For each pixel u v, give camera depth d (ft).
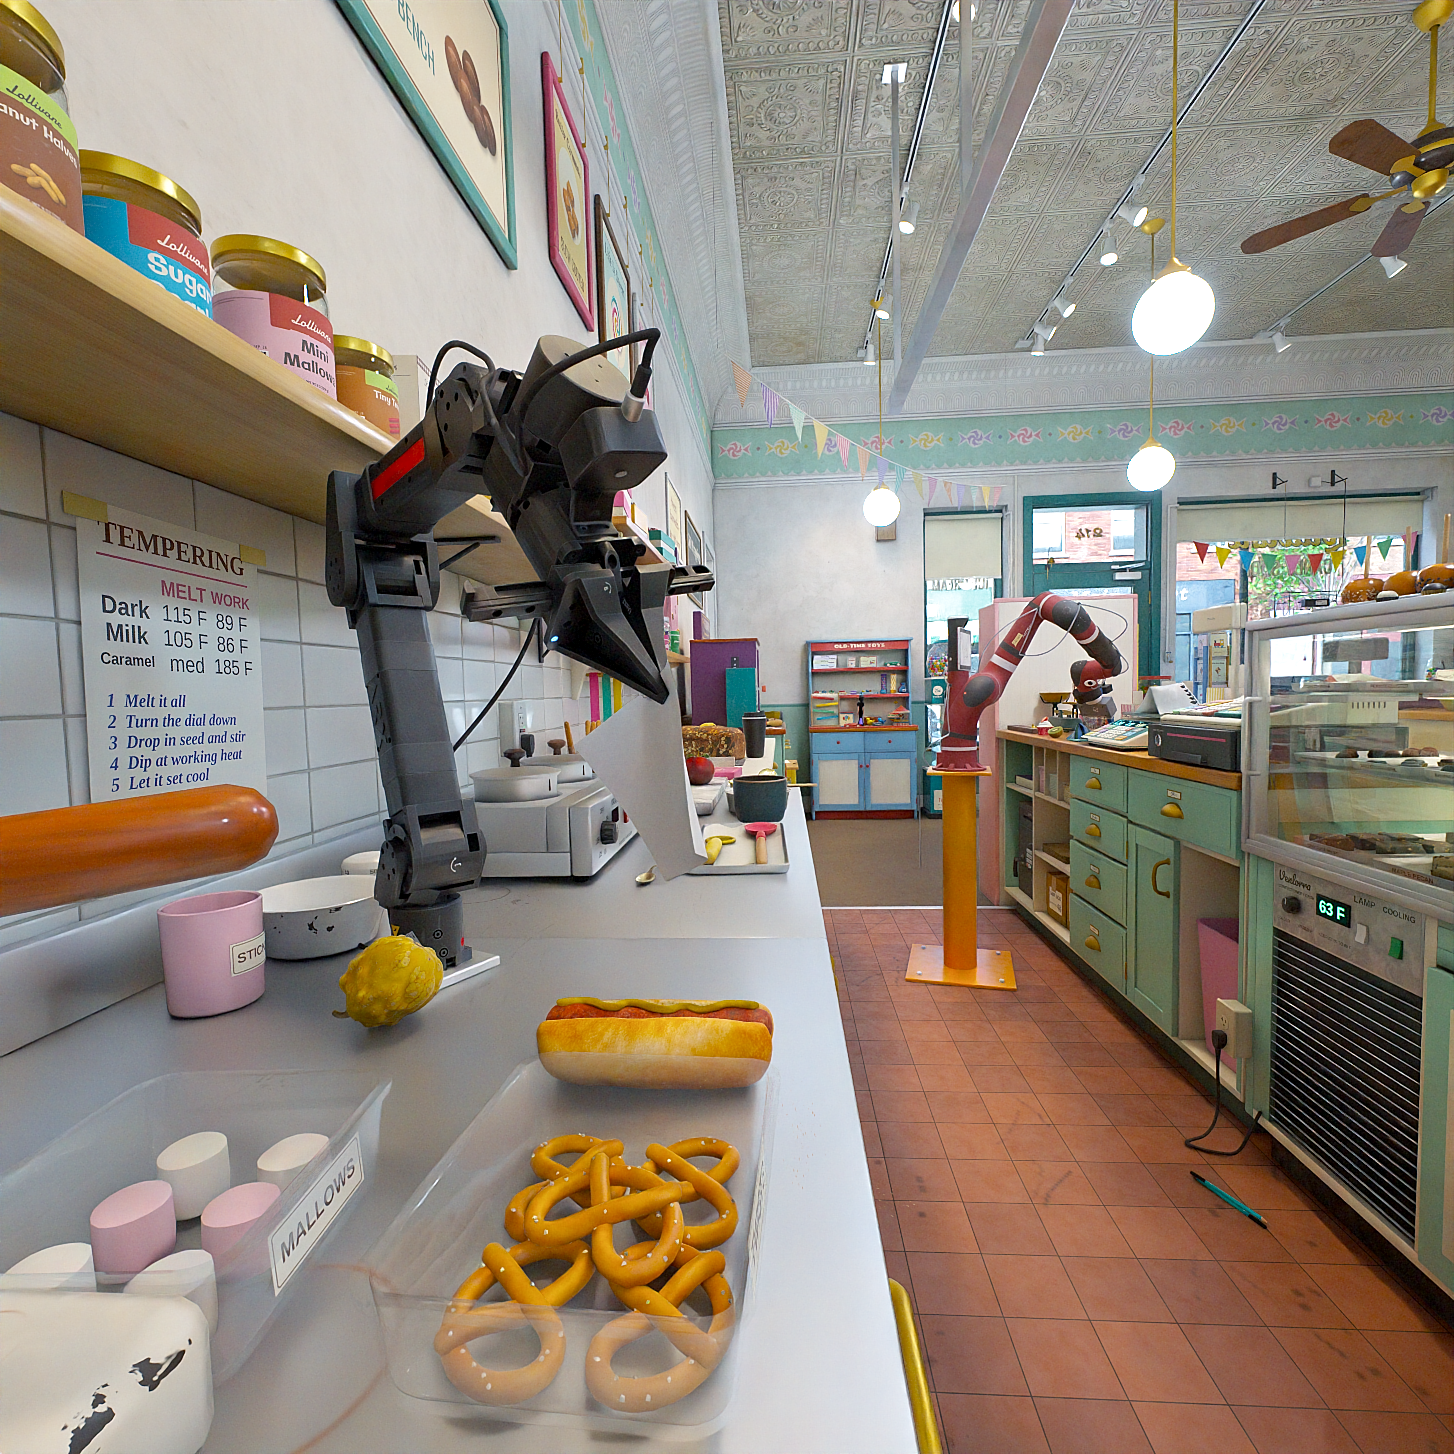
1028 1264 4.816
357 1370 0.905
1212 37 10.445
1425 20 10.026
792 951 2.315
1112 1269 4.757
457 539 3.447
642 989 2.047
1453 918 3.948
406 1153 1.335
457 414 1.601
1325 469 21.026
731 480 22.129
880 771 20.992
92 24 2.163
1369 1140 4.687
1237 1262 4.789
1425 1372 4.002
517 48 5.820
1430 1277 4.213
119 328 1.462
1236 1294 4.540
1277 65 10.952
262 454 2.225
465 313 4.735
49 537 1.984
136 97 2.308
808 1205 1.174
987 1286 4.648
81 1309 0.732
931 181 13.280
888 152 12.532
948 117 11.793
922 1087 6.972
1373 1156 4.658
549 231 6.494
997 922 11.745
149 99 2.357
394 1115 1.458
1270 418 21.045
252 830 0.613
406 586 2.252
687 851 1.457
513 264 5.448
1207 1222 5.148
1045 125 12.015
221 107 2.665
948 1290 4.625
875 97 11.356
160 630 2.312
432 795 2.110
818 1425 0.823
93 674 2.084
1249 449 21.137
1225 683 20.351
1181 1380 3.992
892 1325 0.953
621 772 1.461
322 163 3.259
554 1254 1.047
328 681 3.181
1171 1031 6.988
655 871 3.396
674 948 2.369
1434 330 19.452
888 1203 5.418
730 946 2.374
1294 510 21.460
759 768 7.755
